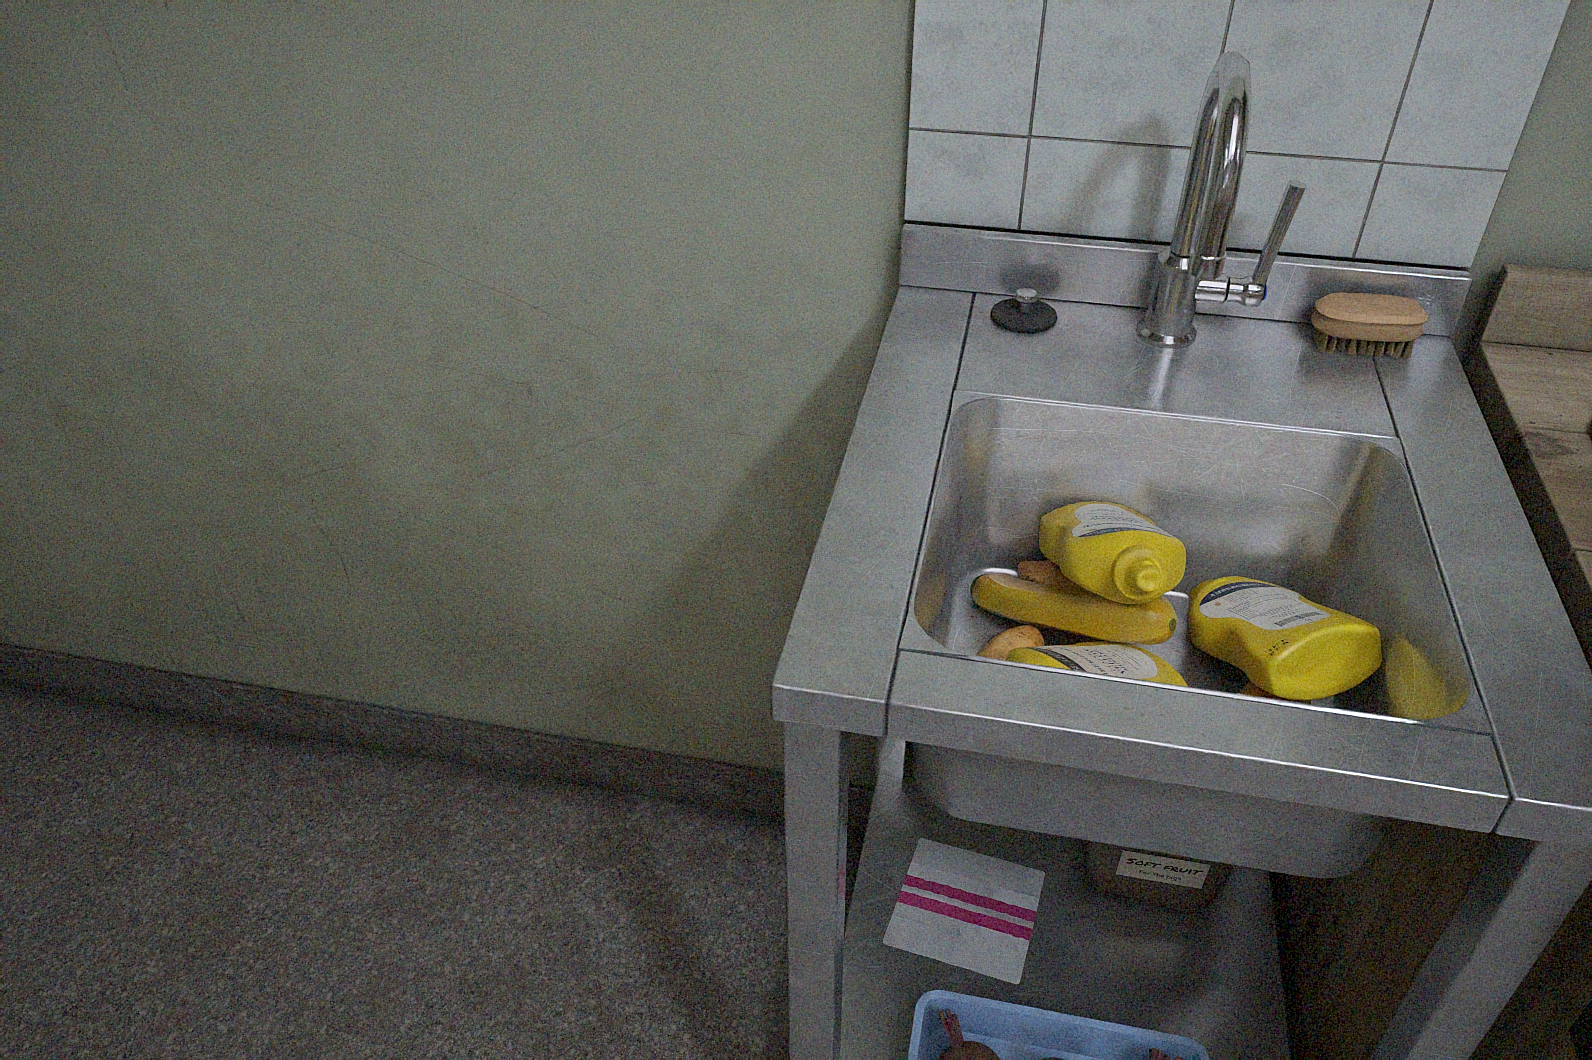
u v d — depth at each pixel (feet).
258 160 4.161
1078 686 2.443
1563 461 3.058
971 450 3.379
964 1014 4.133
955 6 3.332
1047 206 3.628
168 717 6.338
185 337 4.733
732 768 5.636
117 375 4.939
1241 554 3.425
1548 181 3.324
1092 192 3.573
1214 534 3.407
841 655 2.516
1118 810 2.752
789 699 2.465
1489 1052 2.946
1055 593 3.228
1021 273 3.713
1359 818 2.597
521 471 4.795
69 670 6.290
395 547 5.224
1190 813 2.704
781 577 4.852
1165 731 2.347
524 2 3.621
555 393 4.516
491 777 6.012
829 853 2.793
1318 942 4.431
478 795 5.923
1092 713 2.385
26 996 5.090
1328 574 3.356
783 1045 4.907
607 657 5.376
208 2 3.837
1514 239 3.439
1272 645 2.907
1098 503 3.362
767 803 5.736
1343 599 3.304
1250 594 3.202
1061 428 3.320
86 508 5.500
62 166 4.351
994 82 3.436
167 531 5.480
